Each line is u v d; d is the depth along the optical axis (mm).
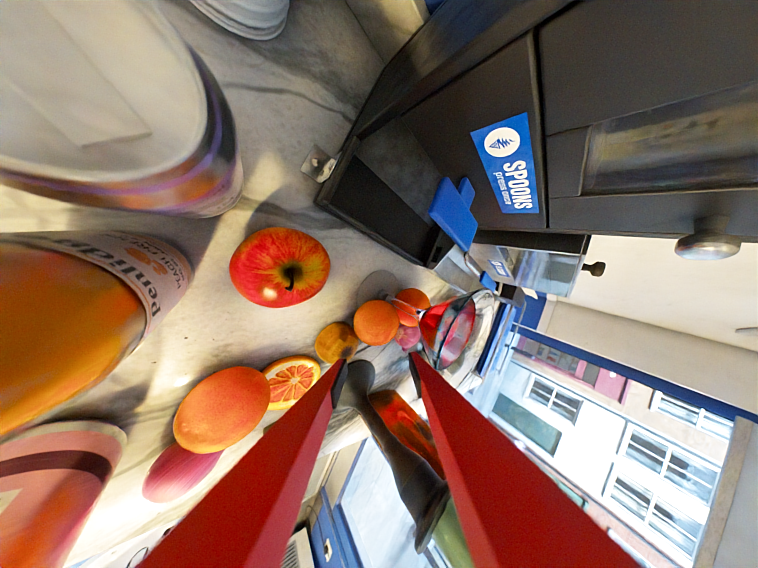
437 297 378
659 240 279
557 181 120
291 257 122
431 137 129
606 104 73
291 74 138
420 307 246
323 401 71
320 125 162
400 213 239
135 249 78
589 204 127
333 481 1444
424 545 125
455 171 154
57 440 88
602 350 722
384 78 159
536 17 59
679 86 60
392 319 211
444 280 371
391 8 142
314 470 1391
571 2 56
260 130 135
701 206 94
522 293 554
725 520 463
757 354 494
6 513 65
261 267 110
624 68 62
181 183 51
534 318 927
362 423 310
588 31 57
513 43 68
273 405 188
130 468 126
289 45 132
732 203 86
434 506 130
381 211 218
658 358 618
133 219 104
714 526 470
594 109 76
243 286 110
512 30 64
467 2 91
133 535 134
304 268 130
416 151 191
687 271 316
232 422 118
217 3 96
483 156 127
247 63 120
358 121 165
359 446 1394
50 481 77
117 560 230
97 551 122
